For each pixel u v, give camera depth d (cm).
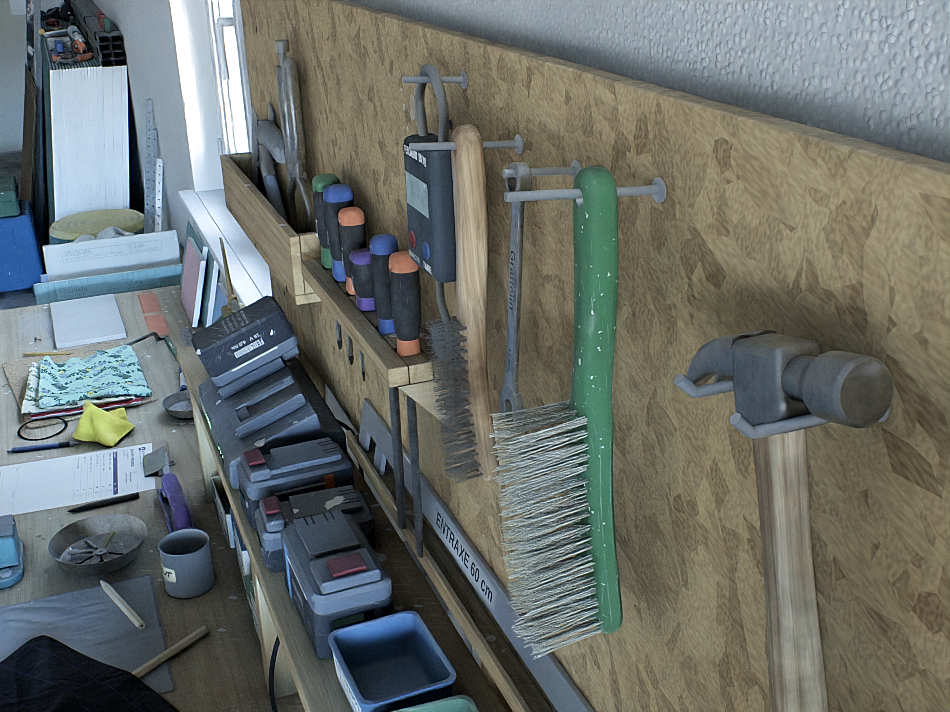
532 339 80.2
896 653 47.3
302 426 138.5
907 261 42.7
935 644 44.9
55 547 175.7
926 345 42.5
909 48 47.3
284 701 144.4
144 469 216.8
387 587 107.0
